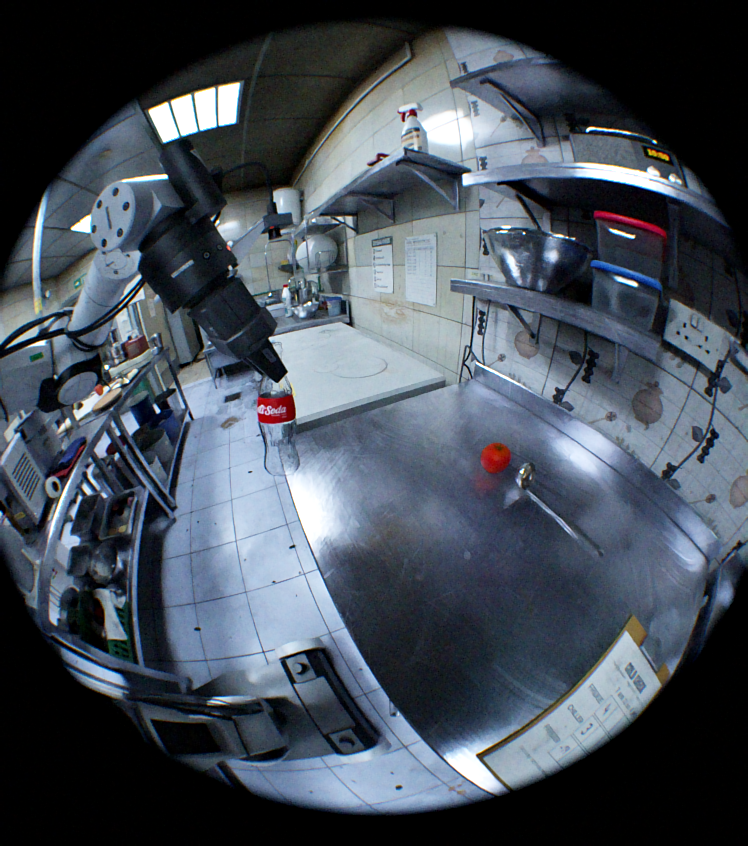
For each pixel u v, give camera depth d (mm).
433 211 696
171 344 3271
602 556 254
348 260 1441
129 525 718
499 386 715
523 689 129
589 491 378
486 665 176
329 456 524
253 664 595
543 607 225
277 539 1188
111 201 50
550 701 94
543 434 545
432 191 648
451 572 303
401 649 214
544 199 324
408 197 761
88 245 944
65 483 354
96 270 100
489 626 224
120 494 837
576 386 502
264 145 1081
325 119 874
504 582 275
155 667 365
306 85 410
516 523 356
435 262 803
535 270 329
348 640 755
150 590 751
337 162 1071
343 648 722
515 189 297
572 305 260
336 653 699
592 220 282
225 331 194
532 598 242
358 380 822
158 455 1379
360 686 568
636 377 338
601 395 439
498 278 575
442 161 432
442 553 331
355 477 472
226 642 657
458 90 247
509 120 246
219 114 425
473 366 836
